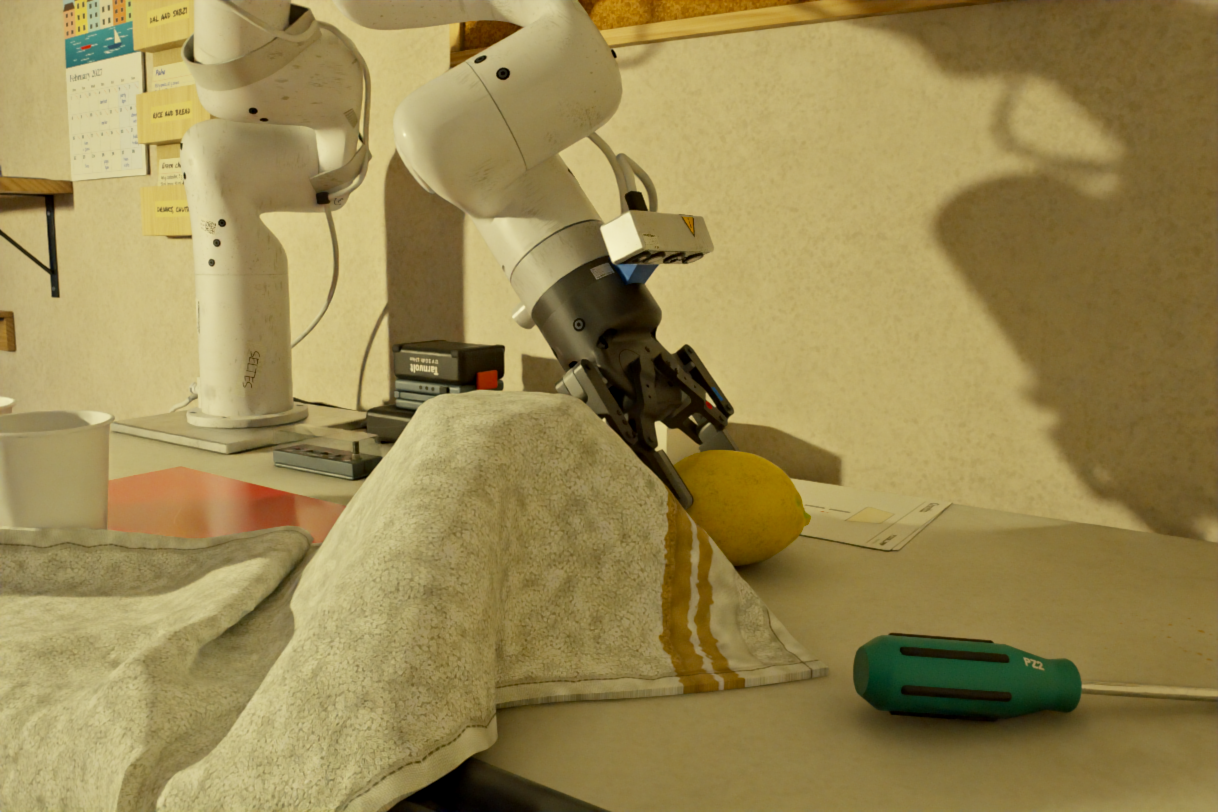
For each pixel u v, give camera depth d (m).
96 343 1.517
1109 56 0.677
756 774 0.355
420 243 1.084
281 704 0.332
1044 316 0.725
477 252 1.038
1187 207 0.662
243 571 0.502
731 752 0.371
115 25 1.369
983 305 0.750
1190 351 0.672
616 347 0.601
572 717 0.398
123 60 1.367
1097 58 0.682
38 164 1.558
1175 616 0.510
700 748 0.374
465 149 0.550
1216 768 0.355
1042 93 0.706
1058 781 0.349
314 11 1.137
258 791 0.310
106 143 1.418
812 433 0.845
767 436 0.870
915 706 0.383
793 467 0.860
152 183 1.373
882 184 0.783
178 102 1.253
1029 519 0.701
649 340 0.636
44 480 0.512
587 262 0.601
